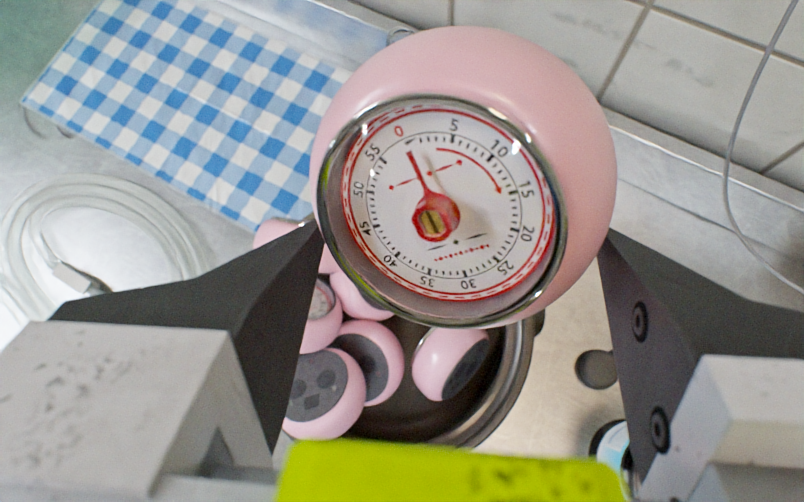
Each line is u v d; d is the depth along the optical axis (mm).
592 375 438
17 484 65
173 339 83
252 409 95
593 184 101
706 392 73
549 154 97
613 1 353
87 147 581
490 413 406
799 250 453
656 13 343
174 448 68
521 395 465
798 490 68
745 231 471
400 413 458
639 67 396
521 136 95
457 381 422
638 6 346
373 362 419
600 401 457
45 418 71
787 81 337
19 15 644
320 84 570
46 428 70
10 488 65
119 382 76
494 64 98
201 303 94
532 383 466
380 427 455
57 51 622
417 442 419
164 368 78
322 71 574
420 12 478
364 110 103
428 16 477
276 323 106
